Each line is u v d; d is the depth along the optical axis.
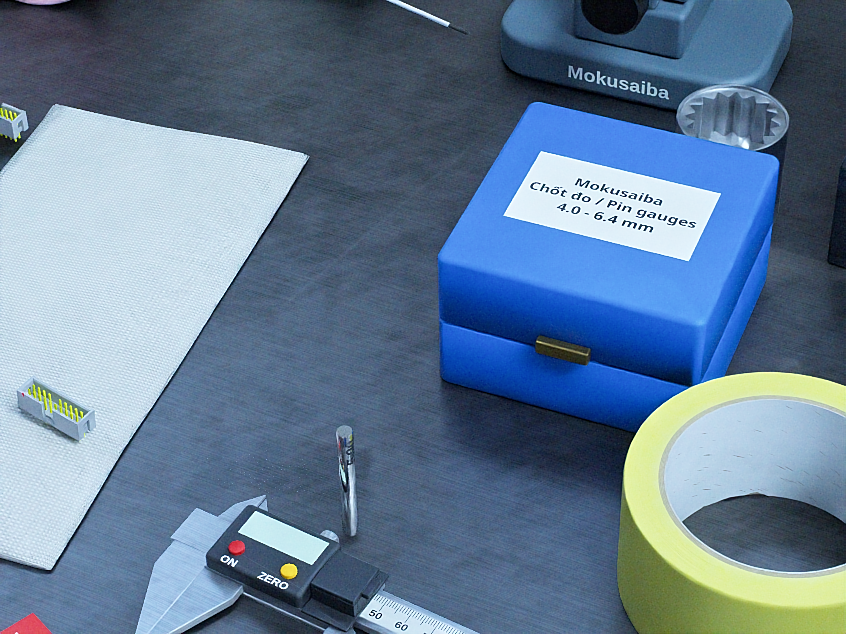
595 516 0.761
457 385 0.811
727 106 0.868
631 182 0.798
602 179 0.800
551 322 0.769
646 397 0.775
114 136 0.920
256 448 0.789
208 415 0.801
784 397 0.735
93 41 0.976
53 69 0.961
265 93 0.946
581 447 0.786
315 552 0.733
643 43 0.921
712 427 0.736
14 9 0.996
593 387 0.782
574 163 0.807
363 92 0.945
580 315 0.761
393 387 0.810
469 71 0.955
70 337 0.830
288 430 0.795
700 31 0.936
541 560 0.747
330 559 0.728
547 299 0.762
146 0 0.999
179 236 0.872
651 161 0.808
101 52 0.970
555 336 0.773
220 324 0.838
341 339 0.830
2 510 0.764
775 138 0.844
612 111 0.932
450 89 0.945
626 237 0.776
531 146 0.815
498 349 0.788
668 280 0.759
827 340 0.825
